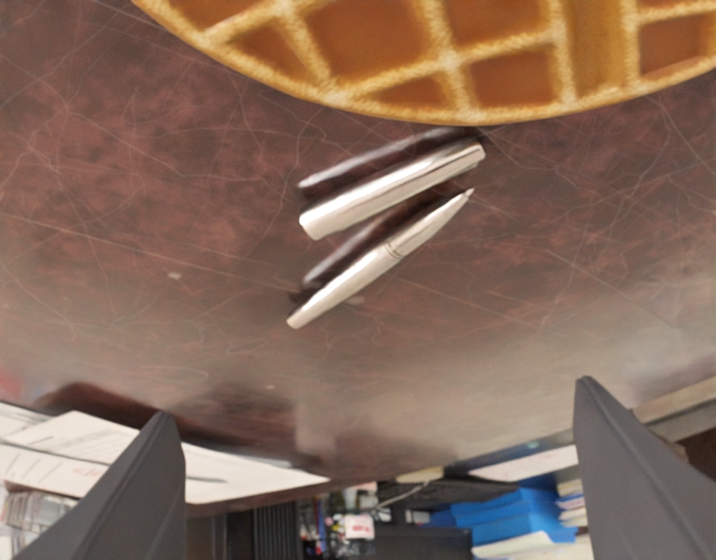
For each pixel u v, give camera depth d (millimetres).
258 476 555
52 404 388
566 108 132
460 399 428
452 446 550
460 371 378
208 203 213
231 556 813
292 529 932
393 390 398
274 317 294
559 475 1378
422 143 195
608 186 222
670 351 390
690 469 69
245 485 591
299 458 545
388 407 430
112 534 73
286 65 119
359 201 200
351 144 193
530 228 243
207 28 108
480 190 219
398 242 228
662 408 3800
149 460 89
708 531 57
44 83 154
